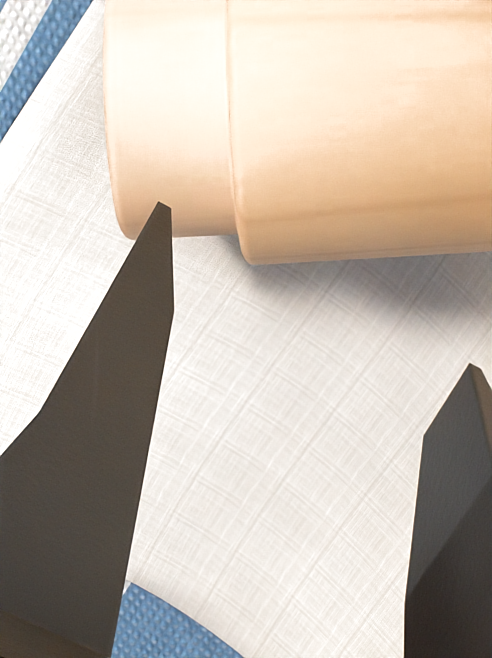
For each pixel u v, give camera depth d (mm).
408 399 277
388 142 222
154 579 291
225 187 232
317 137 223
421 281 271
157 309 152
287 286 273
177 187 233
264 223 230
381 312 273
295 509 284
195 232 241
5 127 273
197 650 295
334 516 284
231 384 279
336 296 273
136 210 236
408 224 229
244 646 292
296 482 283
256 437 281
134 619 295
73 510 127
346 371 277
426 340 274
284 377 278
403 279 271
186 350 278
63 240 275
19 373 282
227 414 281
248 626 291
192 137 229
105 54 231
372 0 223
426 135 221
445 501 170
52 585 120
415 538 175
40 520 124
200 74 228
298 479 283
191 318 276
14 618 114
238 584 289
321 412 279
